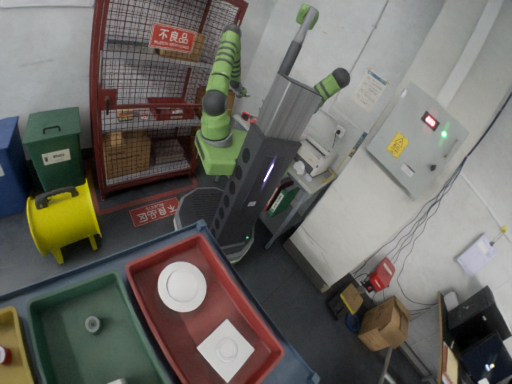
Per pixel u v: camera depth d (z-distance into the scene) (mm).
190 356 336
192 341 361
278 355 374
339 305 1556
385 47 1158
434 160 775
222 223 1093
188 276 437
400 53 1091
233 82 1210
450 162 795
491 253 785
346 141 1597
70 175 1100
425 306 1236
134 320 309
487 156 786
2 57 536
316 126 1771
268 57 1959
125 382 234
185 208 1362
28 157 1052
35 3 516
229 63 834
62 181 1070
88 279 312
